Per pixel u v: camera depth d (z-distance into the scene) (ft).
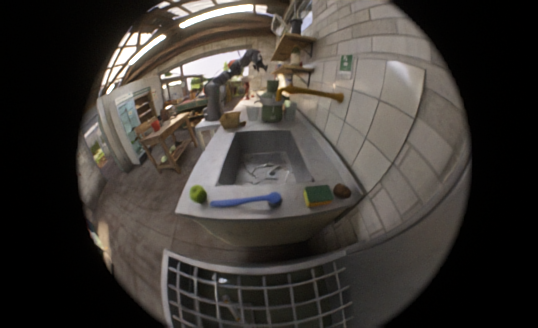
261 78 8.390
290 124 2.836
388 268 0.227
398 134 0.609
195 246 2.557
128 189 3.230
